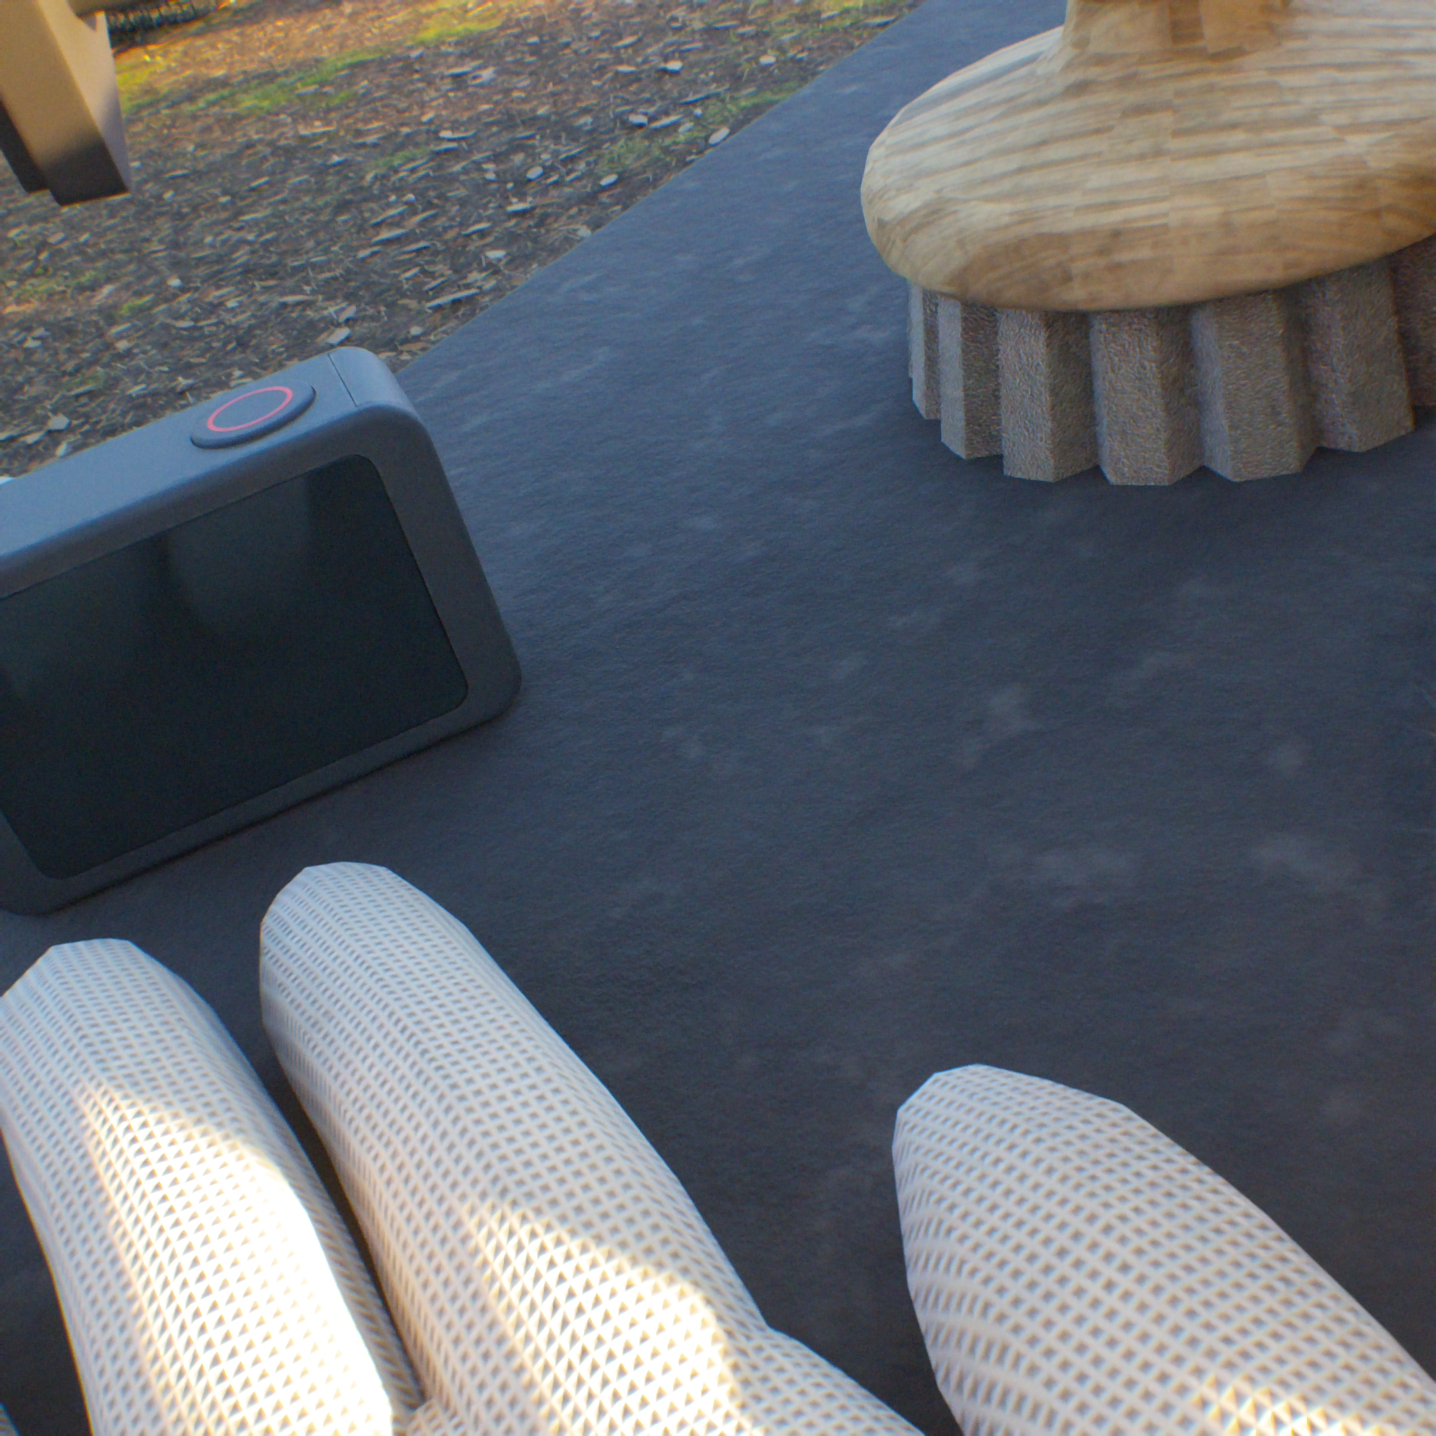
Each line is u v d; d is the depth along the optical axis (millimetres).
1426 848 158
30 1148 140
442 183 2342
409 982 145
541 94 2597
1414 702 175
